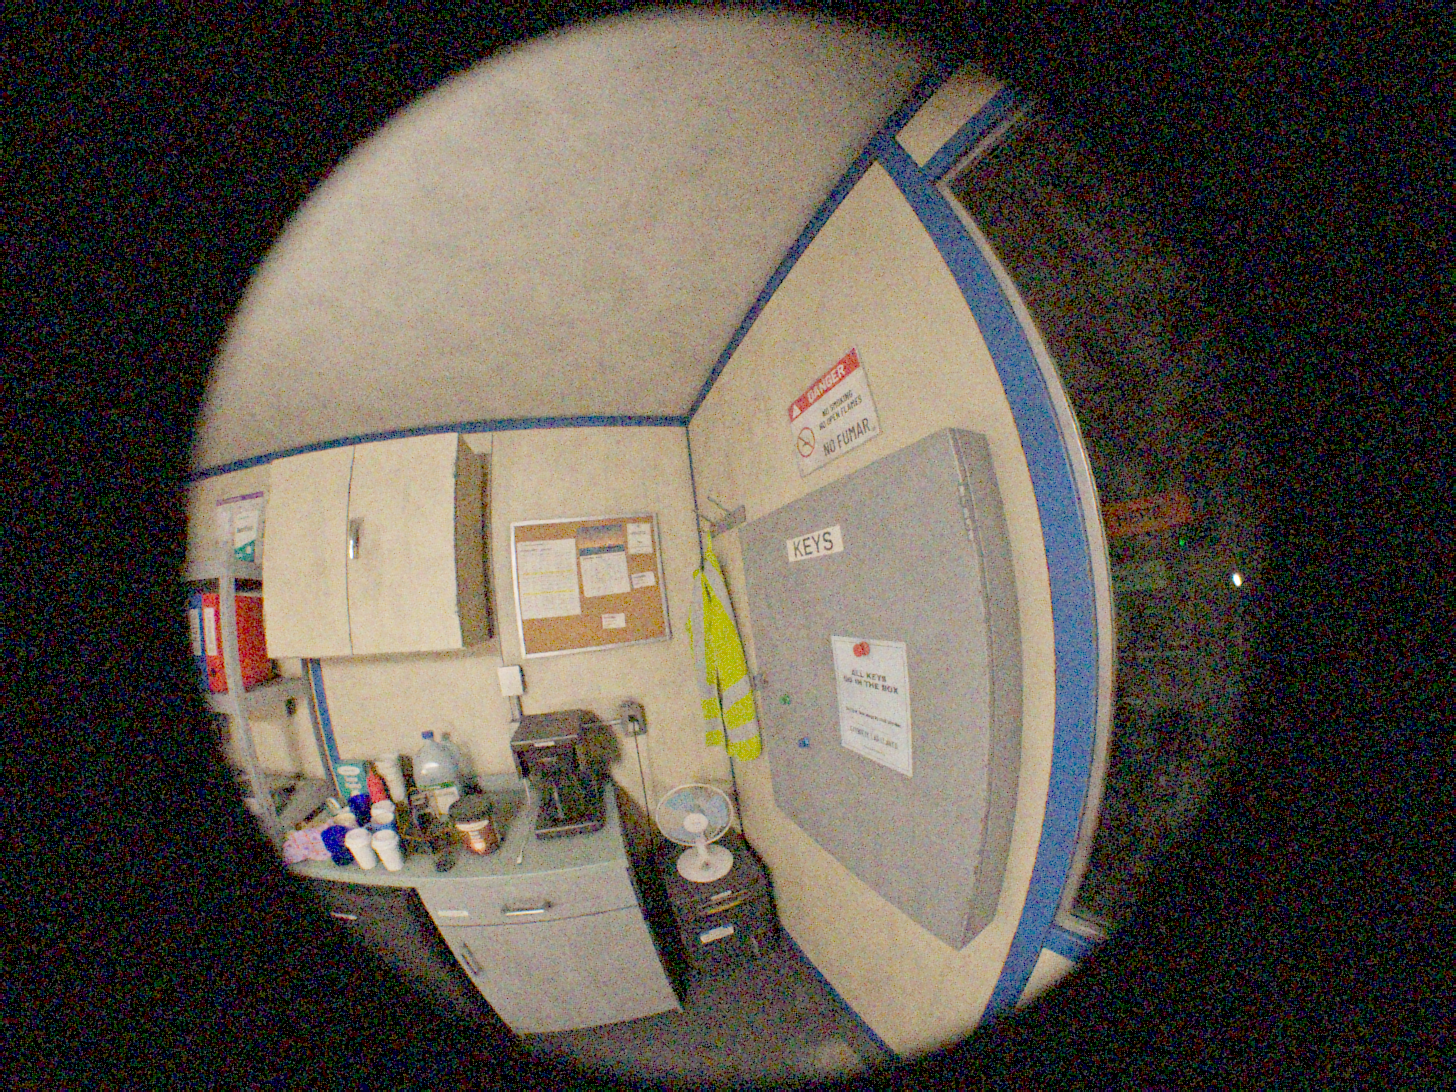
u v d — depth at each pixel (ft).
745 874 3.195
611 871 2.245
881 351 1.684
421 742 3.079
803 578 2.102
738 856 3.543
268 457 2.536
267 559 1.921
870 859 1.538
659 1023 1.903
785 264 2.301
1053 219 2.915
